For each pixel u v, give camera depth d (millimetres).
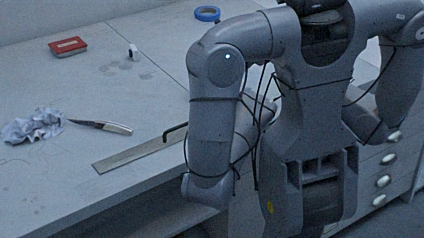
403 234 2446
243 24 1037
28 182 1402
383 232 2452
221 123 1033
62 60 1922
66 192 1371
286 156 1190
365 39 1130
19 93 1745
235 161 1102
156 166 1452
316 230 1394
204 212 1721
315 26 1088
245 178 1757
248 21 1043
